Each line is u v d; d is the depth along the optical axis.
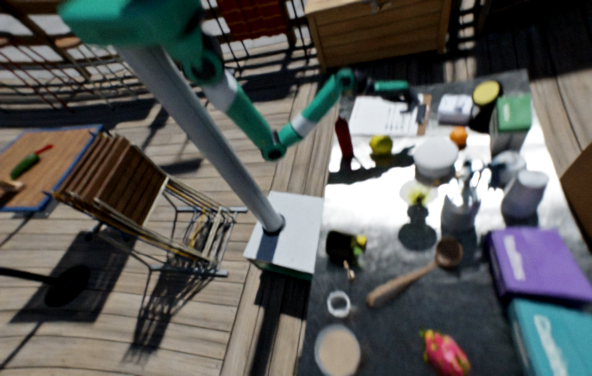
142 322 2.118
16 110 4.549
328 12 2.526
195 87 3.638
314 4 2.591
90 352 2.120
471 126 1.157
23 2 3.932
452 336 0.821
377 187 1.133
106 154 1.721
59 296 2.421
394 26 2.554
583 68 2.182
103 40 0.830
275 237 1.809
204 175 2.752
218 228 2.367
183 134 3.194
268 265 1.819
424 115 1.245
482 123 1.150
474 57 2.535
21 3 3.951
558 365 0.690
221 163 1.301
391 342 0.852
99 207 1.618
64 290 2.432
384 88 1.041
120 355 2.039
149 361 1.954
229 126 3.038
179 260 2.312
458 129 1.107
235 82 0.984
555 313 0.730
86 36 0.843
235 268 2.126
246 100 1.017
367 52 2.778
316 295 0.982
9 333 2.413
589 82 2.113
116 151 1.720
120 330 2.138
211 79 0.888
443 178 1.074
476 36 2.657
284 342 1.764
